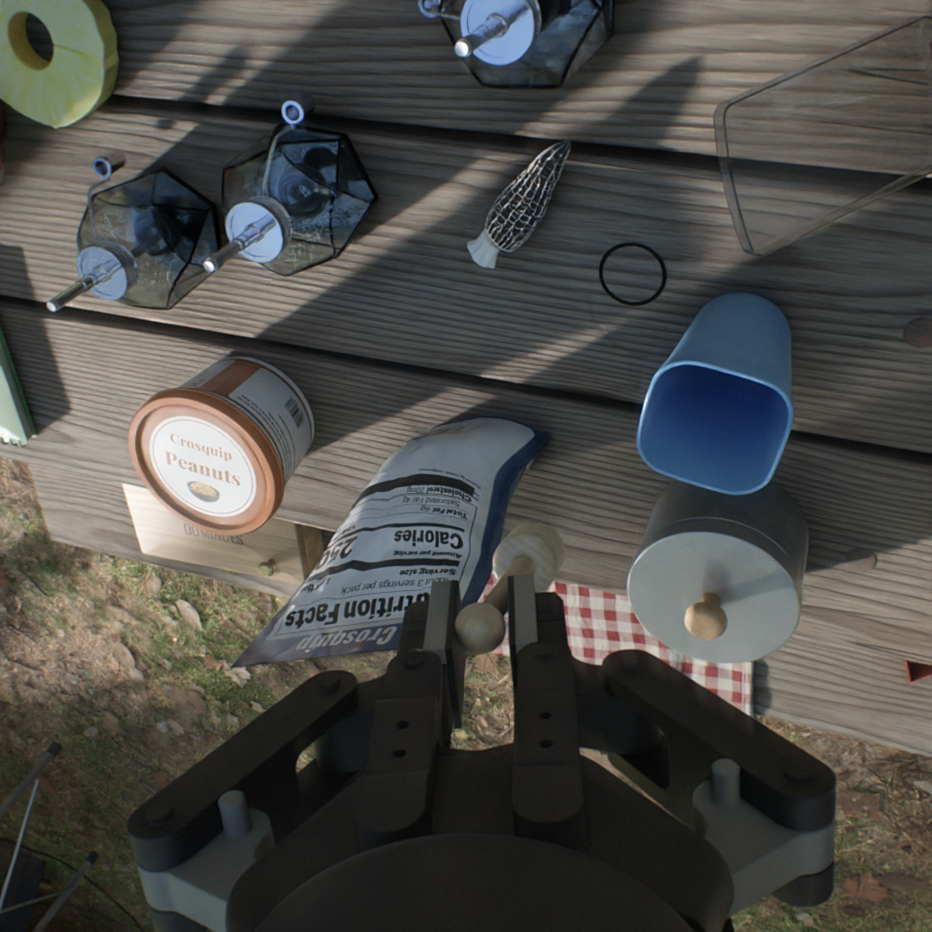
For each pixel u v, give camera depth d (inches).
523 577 10.62
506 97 20.70
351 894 5.44
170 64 22.82
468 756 7.99
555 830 6.75
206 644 83.13
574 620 44.48
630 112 20.05
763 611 22.20
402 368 25.49
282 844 7.29
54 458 31.29
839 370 21.45
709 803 7.59
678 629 23.27
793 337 21.40
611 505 25.27
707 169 20.23
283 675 81.96
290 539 44.82
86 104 23.39
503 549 12.99
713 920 6.42
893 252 19.81
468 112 21.13
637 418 23.72
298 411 26.20
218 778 7.96
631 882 5.68
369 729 9.01
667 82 19.52
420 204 22.62
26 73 23.45
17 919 113.98
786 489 23.39
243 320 26.00
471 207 22.25
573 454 24.83
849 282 20.40
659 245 21.30
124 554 52.49
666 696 8.38
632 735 8.85
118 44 22.99
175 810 7.66
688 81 19.38
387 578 21.19
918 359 20.77
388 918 5.18
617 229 21.41
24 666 94.00
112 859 108.88
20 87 23.72
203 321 26.45
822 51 18.36
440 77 20.94
